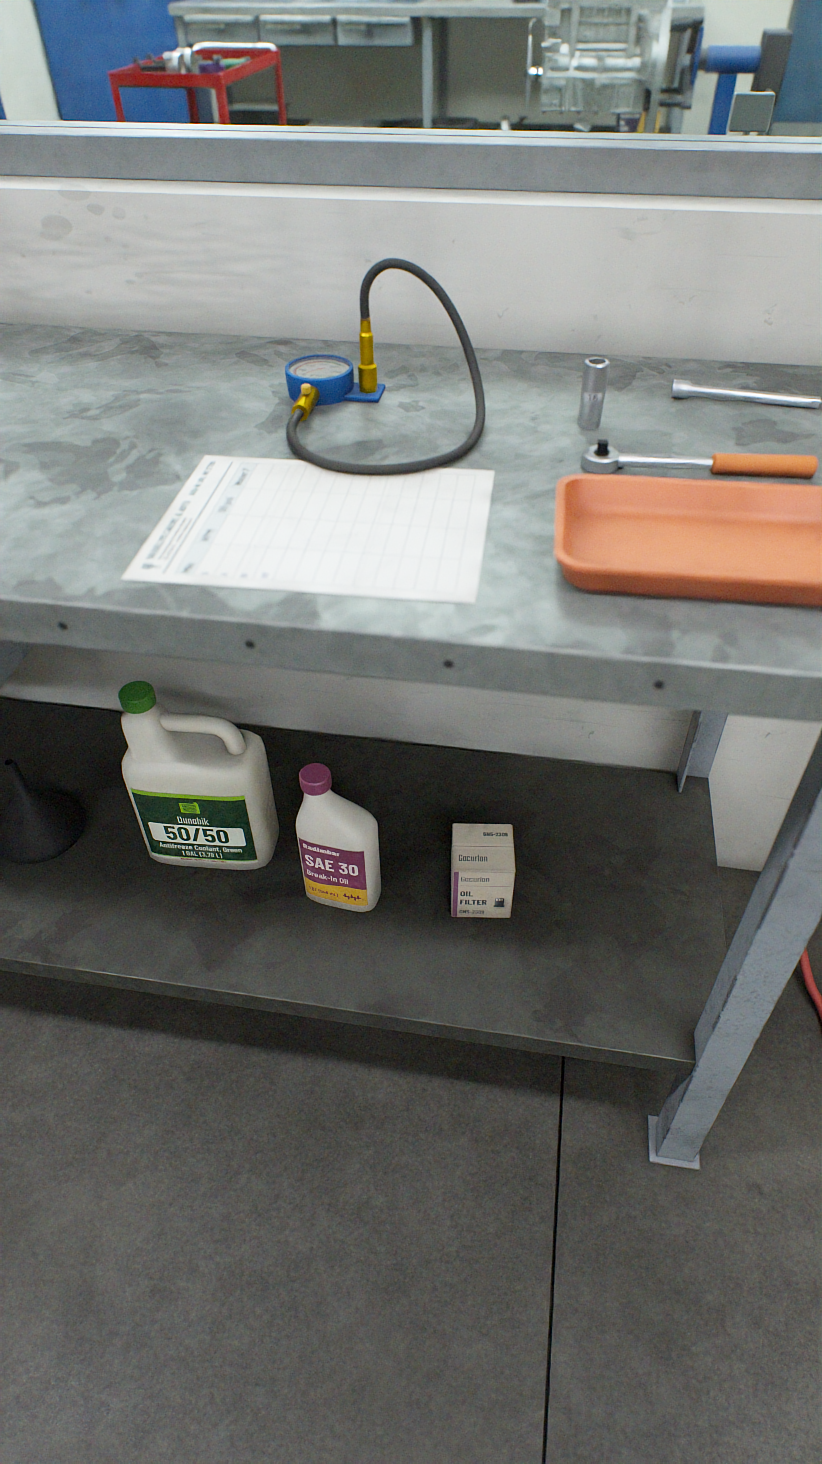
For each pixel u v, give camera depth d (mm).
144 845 1310
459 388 963
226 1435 1015
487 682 653
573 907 1222
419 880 1259
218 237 1022
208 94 5889
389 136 1000
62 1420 1027
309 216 991
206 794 1161
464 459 839
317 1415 1028
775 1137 1257
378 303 1042
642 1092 1306
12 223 1050
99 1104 1299
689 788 1386
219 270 1047
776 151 929
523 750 1497
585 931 1194
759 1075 1323
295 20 4965
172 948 1179
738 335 1001
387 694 1462
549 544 725
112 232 1038
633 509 753
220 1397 1041
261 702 1523
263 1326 1093
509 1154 1242
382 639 642
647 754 1456
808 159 929
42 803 1280
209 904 1231
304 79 5791
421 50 5584
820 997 1393
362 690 1465
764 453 843
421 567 699
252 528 746
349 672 669
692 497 743
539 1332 1087
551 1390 1044
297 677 1469
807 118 5617
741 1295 1114
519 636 634
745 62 3152
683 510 748
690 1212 1185
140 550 723
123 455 850
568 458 838
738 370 995
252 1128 1271
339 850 1127
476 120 5469
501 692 1418
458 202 957
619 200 958
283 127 1046
